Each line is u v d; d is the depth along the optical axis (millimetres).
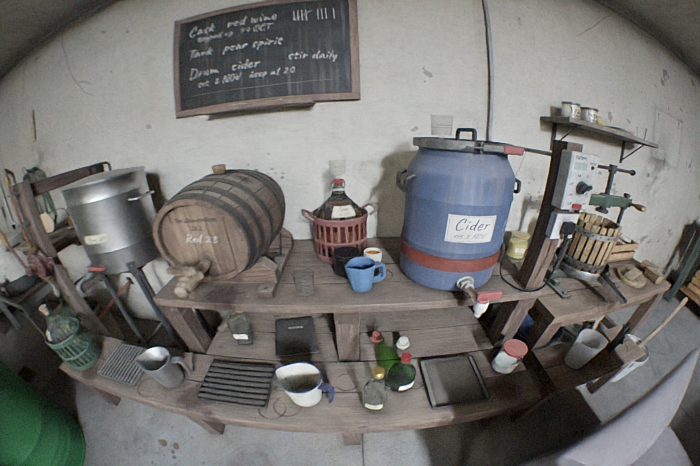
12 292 789
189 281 536
